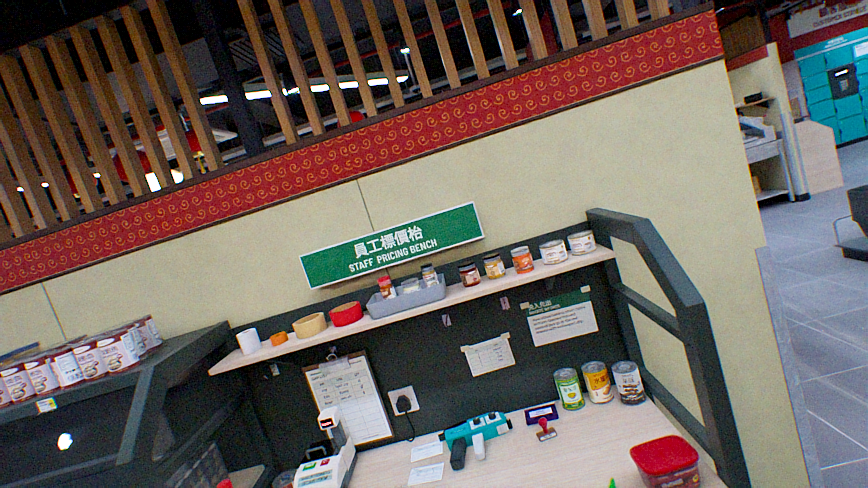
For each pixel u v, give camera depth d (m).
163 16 1.435
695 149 1.376
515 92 1.382
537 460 1.214
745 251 1.409
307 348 1.501
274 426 1.547
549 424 1.354
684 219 1.407
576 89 1.371
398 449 1.480
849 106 8.266
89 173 1.556
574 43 1.368
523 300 1.436
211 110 3.565
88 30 1.491
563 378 1.381
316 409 1.529
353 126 1.421
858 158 7.180
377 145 1.429
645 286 1.442
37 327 1.585
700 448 1.507
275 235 1.489
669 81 1.353
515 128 1.398
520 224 1.438
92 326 1.573
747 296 1.428
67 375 1.194
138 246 1.522
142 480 1.020
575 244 1.295
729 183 1.384
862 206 3.554
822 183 5.961
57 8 2.072
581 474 1.113
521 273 1.299
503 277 1.327
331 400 1.486
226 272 1.517
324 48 1.412
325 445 1.489
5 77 1.483
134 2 1.426
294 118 5.225
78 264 1.543
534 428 1.358
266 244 1.495
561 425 1.331
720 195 1.390
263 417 1.545
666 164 1.387
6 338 1.598
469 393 1.490
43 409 1.188
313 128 1.448
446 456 1.360
